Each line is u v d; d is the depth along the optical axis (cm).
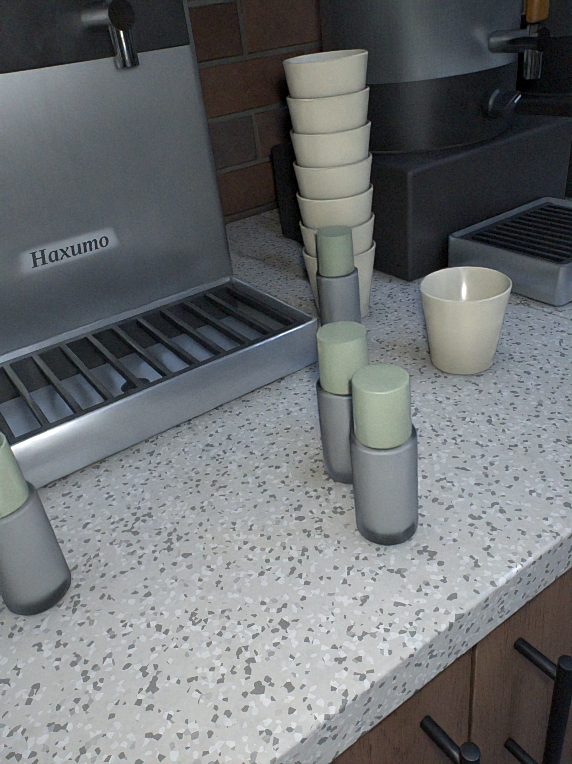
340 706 31.7
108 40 55.0
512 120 77.4
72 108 55.7
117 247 62.6
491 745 51.5
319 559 39.8
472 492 43.3
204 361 54.7
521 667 49.0
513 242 70.6
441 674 41.4
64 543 43.6
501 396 52.6
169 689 33.4
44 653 36.3
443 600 36.2
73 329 63.2
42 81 53.7
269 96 100.6
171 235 65.4
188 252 67.2
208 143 64.1
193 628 36.5
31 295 59.7
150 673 34.4
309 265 64.7
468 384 54.6
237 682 33.3
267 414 54.2
